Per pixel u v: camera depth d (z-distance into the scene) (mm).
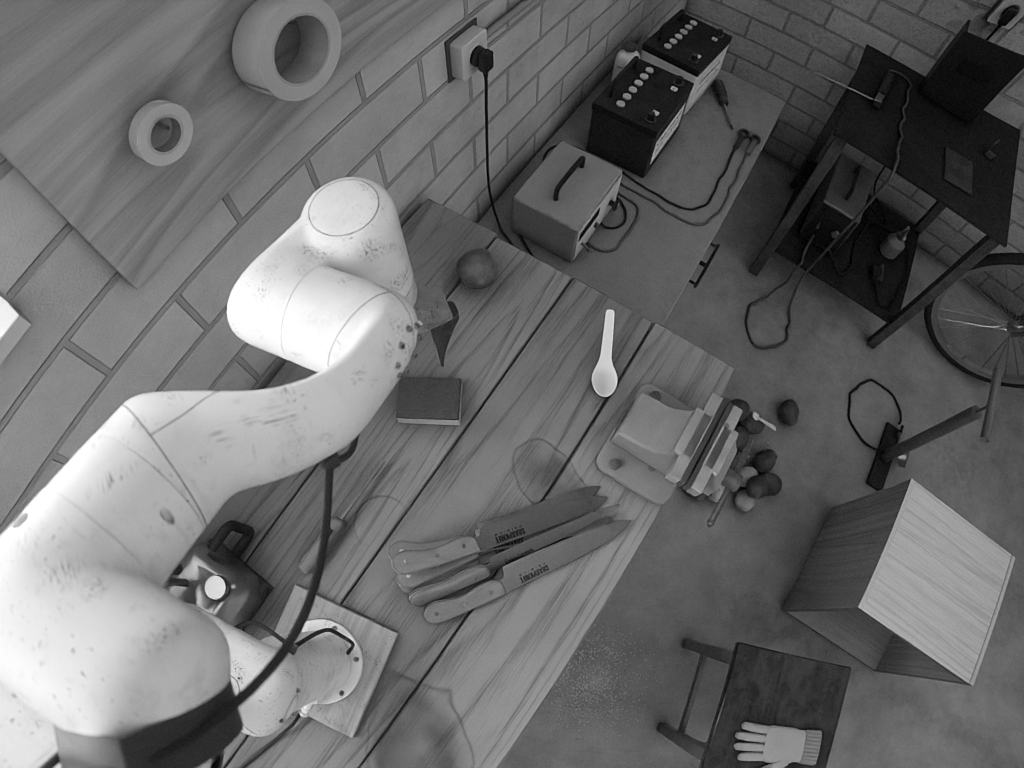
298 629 282
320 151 760
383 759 721
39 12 328
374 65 746
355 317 365
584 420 910
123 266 545
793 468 1759
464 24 865
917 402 1837
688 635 1576
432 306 564
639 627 1590
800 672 1127
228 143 585
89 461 250
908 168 1300
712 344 1925
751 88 1571
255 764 711
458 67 897
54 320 509
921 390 1854
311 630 770
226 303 761
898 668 1383
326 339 368
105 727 179
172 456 270
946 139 1356
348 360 333
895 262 1865
